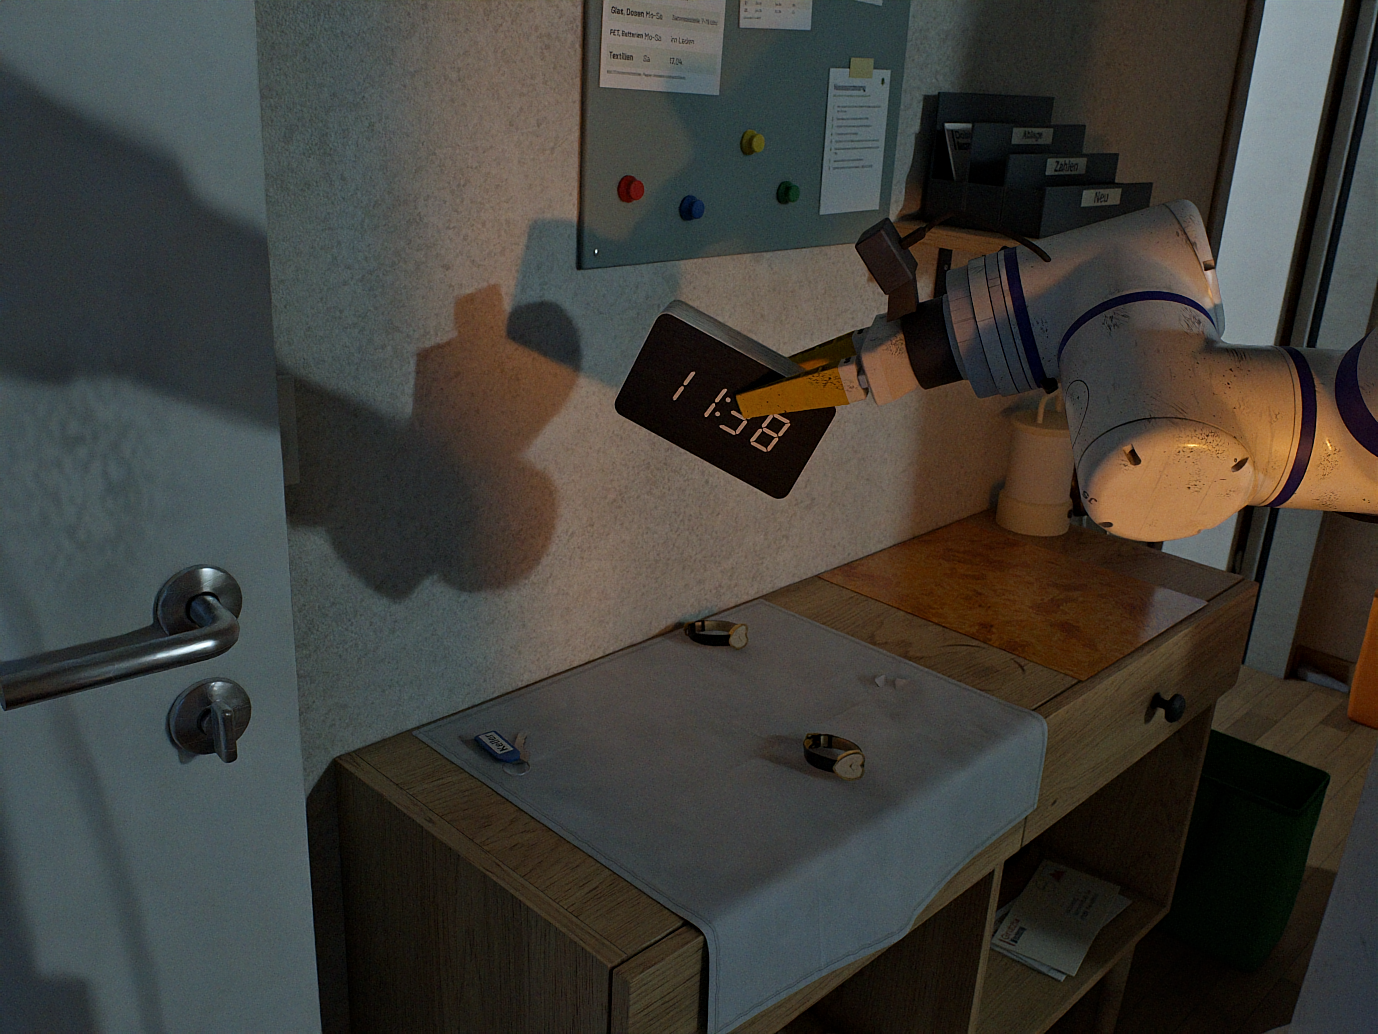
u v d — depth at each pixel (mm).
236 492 765
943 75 1434
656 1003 866
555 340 1128
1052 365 838
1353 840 375
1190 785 1691
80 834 766
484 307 1061
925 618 1418
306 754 1058
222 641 720
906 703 1223
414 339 1020
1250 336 2983
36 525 696
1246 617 1581
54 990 786
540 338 1115
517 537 1162
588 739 1128
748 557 1423
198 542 759
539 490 1165
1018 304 826
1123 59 1720
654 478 1274
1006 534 1697
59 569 711
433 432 1060
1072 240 828
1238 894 2040
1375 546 3018
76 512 708
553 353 1131
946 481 1692
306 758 1059
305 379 959
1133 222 814
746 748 1128
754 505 1404
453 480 1089
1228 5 1906
